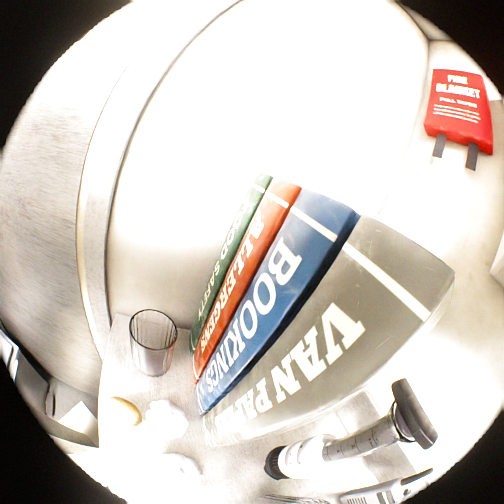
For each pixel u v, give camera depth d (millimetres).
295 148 227
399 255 51
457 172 174
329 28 111
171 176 195
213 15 68
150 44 77
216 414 131
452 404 84
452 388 103
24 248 104
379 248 59
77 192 144
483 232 129
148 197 196
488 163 99
